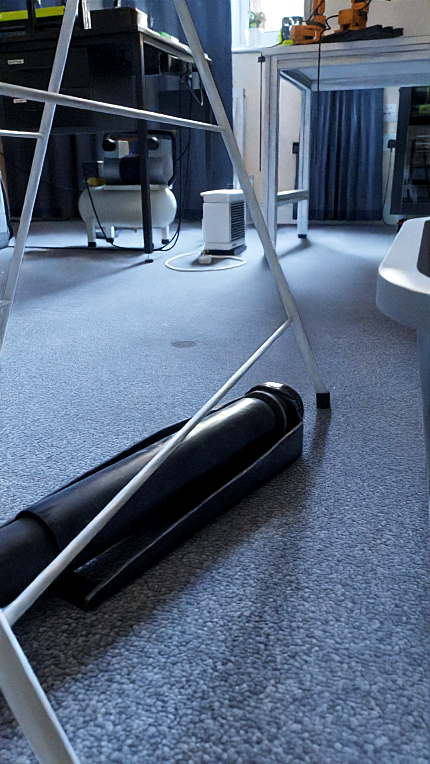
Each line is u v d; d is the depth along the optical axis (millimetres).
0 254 2442
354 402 839
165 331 1227
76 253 2442
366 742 341
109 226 2686
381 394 868
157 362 1027
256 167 3657
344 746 338
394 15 2519
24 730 257
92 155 3862
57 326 1278
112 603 453
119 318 1341
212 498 544
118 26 1924
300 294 1576
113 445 716
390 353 1061
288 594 461
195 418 471
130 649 409
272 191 2223
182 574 485
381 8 2526
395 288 263
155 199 2512
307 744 340
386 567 490
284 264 2085
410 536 531
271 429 648
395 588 466
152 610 446
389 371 966
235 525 551
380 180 3365
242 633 422
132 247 2615
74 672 391
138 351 1092
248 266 2052
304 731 348
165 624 432
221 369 987
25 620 437
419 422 770
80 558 452
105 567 495
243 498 597
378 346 1104
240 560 502
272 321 1297
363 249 2452
